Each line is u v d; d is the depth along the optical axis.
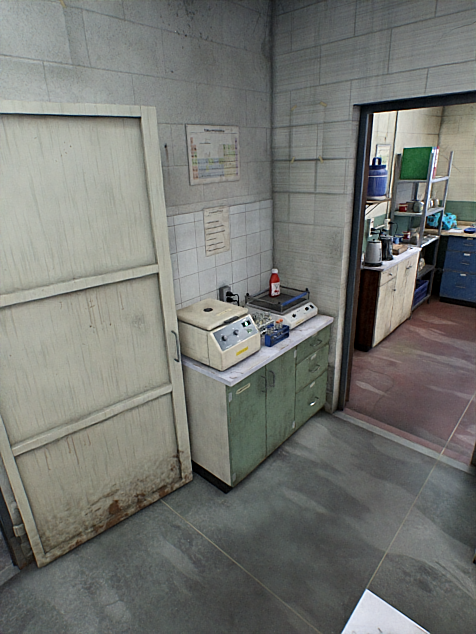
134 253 1.779
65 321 1.672
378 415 2.920
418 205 4.149
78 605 1.746
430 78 1.896
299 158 2.491
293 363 2.415
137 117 1.621
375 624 0.832
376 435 2.715
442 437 2.672
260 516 2.141
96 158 1.568
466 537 1.981
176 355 2.050
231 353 2.022
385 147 3.849
